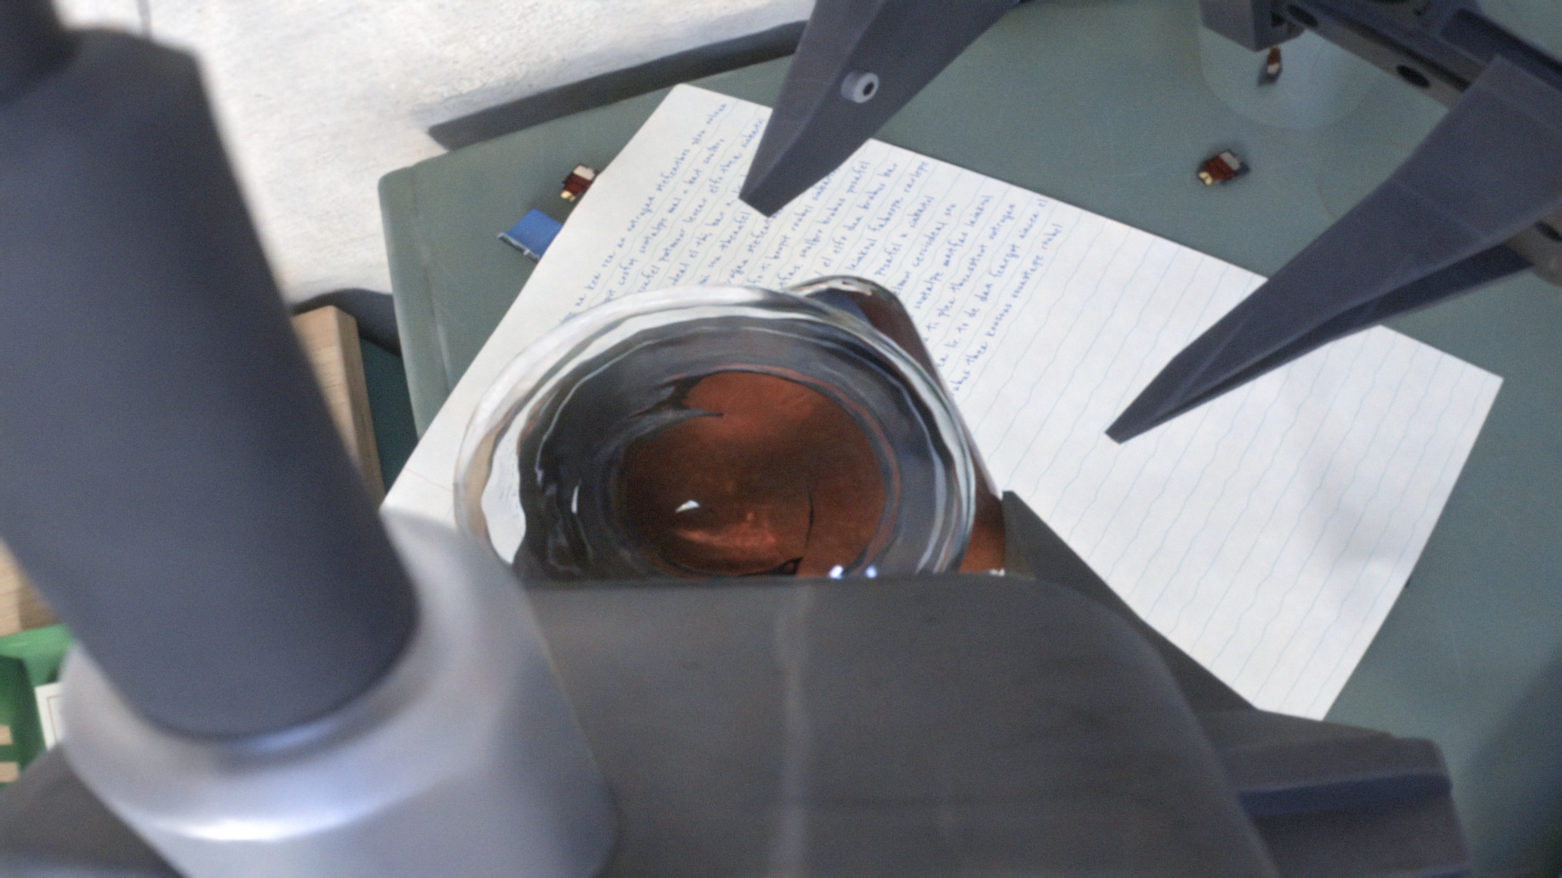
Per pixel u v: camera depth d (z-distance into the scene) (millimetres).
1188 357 163
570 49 455
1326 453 361
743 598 51
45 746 592
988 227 401
